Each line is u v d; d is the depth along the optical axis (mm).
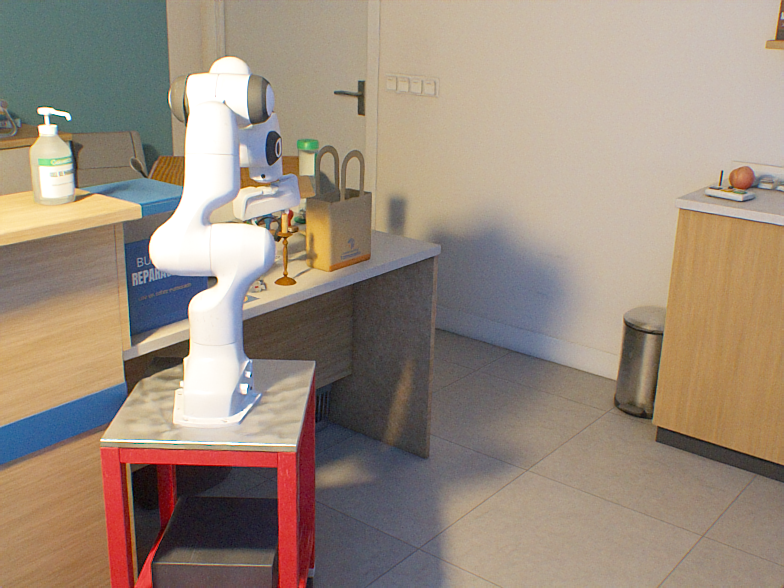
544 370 3930
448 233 4217
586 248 3805
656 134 3510
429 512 2845
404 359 3115
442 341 4215
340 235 2621
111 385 2020
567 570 2582
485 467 3122
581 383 3811
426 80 4086
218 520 2184
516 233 3995
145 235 2074
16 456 1867
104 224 1846
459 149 4074
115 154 4185
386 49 4189
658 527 2803
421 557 2620
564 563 2613
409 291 3031
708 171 3421
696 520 2847
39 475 1924
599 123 3641
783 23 3034
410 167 4262
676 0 3347
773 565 2634
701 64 3346
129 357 2057
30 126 3986
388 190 4374
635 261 3684
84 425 1982
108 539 1910
